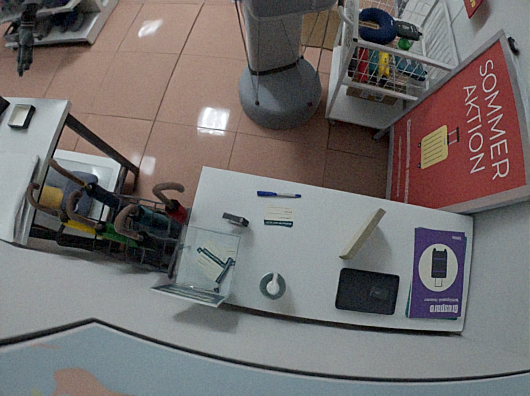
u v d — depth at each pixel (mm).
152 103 1894
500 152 766
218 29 2060
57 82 1959
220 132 1840
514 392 305
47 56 2038
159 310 648
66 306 449
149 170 1775
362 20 1454
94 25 1970
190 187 1751
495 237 800
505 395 301
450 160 1026
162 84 1932
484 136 849
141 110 1881
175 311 681
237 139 1829
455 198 960
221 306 897
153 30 2067
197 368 357
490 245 818
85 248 1123
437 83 1165
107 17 2098
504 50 748
